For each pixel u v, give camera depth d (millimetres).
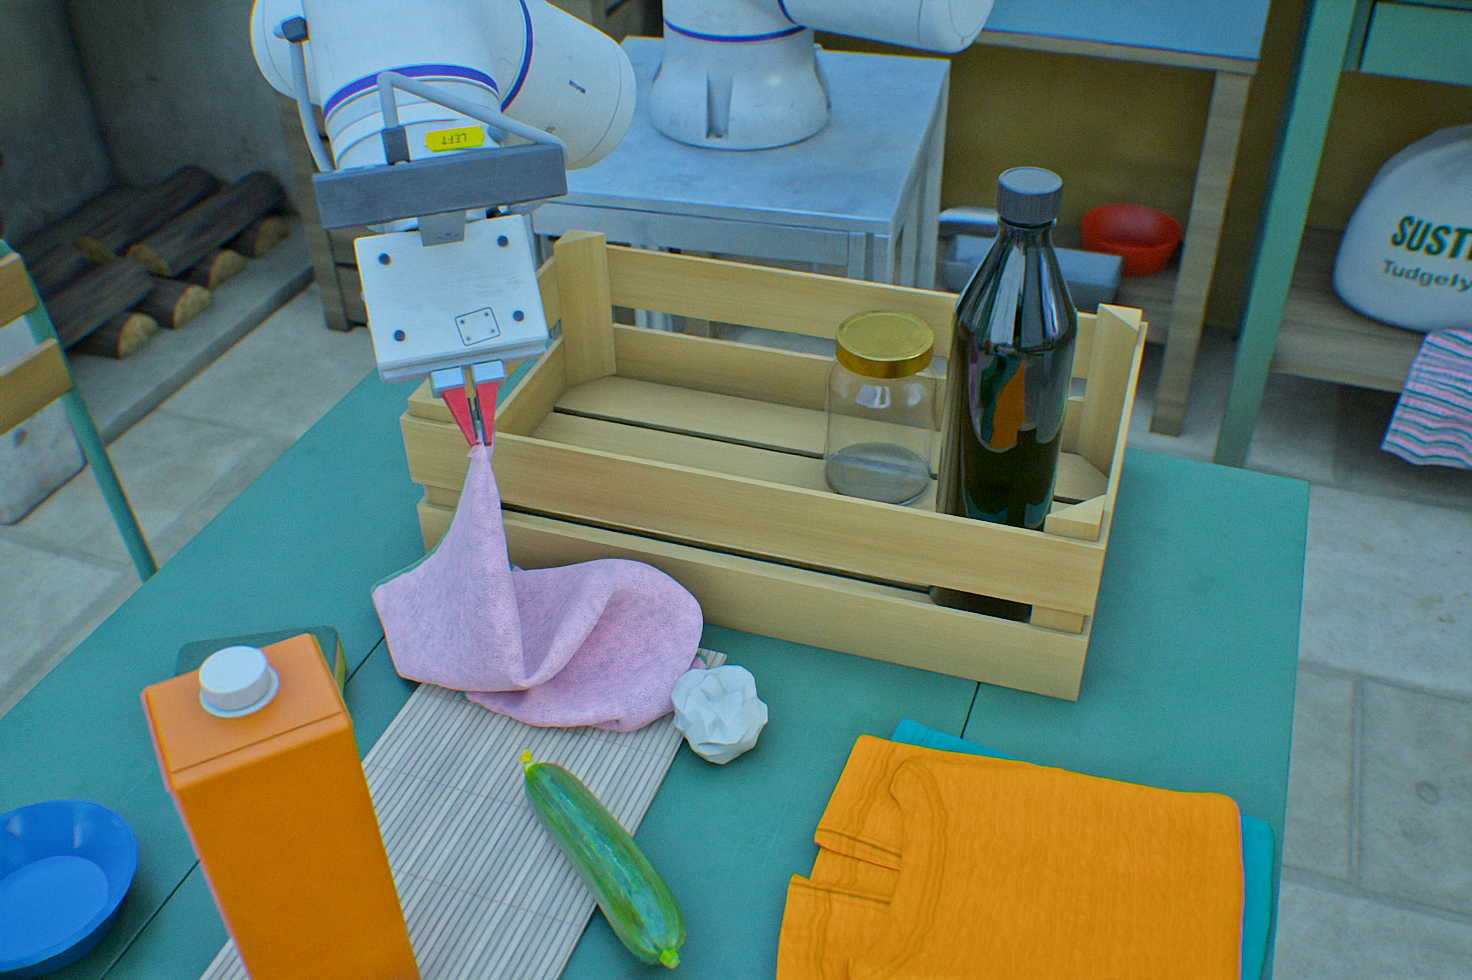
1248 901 701
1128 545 957
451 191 689
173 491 2276
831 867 734
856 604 847
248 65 2833
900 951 678
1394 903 1607
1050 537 774
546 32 850
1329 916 1590
